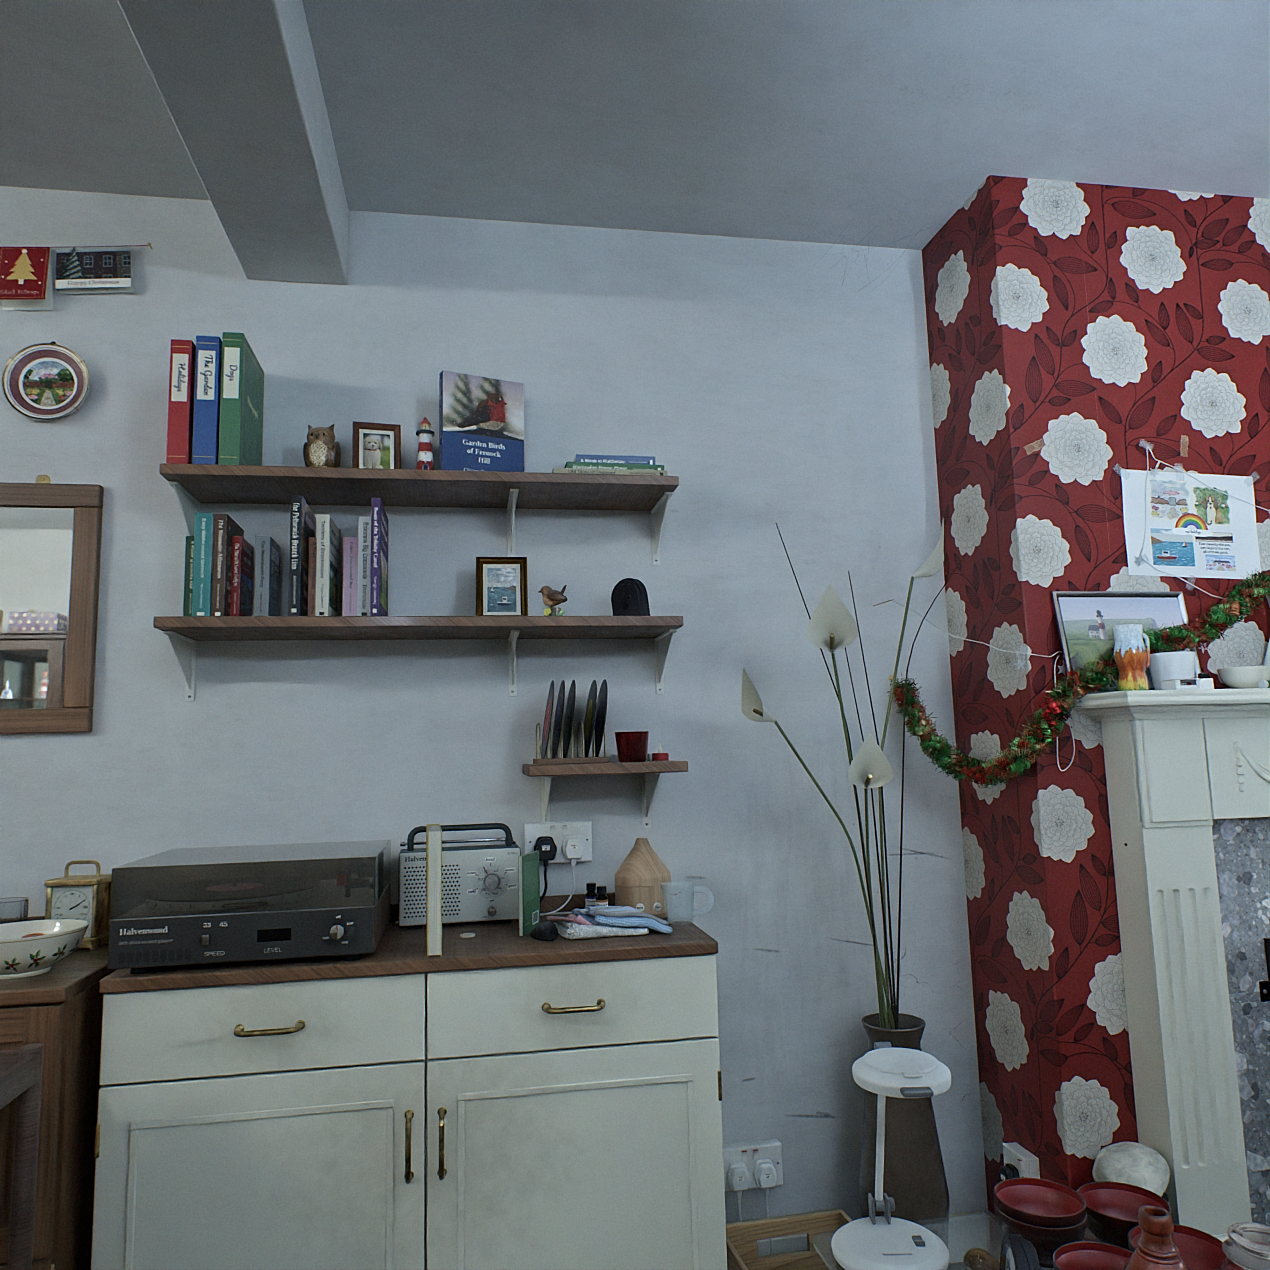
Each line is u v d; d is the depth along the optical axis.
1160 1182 1.724
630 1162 1.634
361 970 1.589
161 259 2.096
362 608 1.911
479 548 2.132
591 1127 1.631
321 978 1.578
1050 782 1.943
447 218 2.221
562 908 2.047
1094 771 1.963
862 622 2.265
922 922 2.192
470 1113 1.601
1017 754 1.932
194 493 1.965
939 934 2.196
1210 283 2.173
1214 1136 1.808
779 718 2.198
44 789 1.917
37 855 1.899
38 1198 1.438
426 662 2.079
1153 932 1.833
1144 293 2.139
